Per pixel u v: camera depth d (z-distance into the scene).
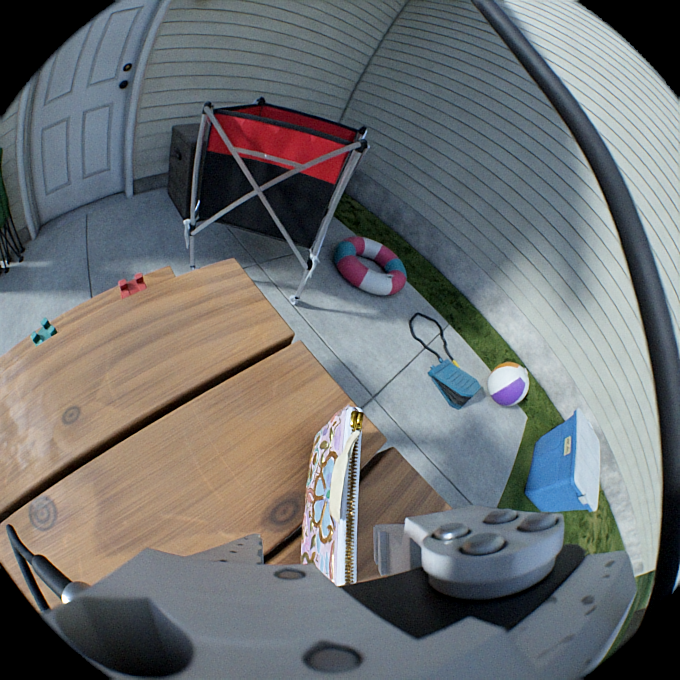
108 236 1.023
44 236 0.761
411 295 1.751
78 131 0.546
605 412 1.436
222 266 0.286
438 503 0.221
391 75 1.437
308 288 1.396
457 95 1.255
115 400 0.157
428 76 1.272
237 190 0.824
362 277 1.462
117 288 0.495
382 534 0.073
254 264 1.350
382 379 1.240
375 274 1.482
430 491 0.226
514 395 1.296
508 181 1.413
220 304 0.256
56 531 0.061
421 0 0.653
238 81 1.084
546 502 1.039
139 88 0.619
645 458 1.085
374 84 1.584
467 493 1.037
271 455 0.195
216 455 0.176
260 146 0.692
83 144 0.667
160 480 0.144
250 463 0.184
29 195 0.474
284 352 0.256
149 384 0.181
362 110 1.816
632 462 1.218
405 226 2.191
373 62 1.424
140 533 0.111
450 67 1.112
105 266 0.929
